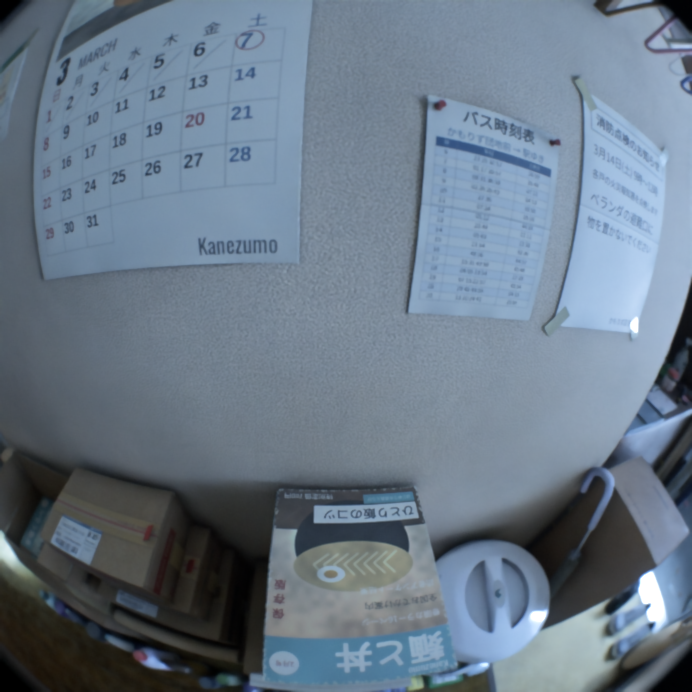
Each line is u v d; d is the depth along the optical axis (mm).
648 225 218
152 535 336
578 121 175
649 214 211
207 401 332
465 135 200
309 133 203
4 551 374
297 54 162
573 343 304
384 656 179
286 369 311
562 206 225
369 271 262
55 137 158
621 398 365
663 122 132
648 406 502
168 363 305
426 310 280
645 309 280
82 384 322
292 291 270
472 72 168
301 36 152
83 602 328
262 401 331
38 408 356
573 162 200
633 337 301
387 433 360
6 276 230
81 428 370
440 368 314
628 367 331
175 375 313
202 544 440
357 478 405
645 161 176
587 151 190
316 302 276
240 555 583
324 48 162
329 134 204
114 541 302
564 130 184
